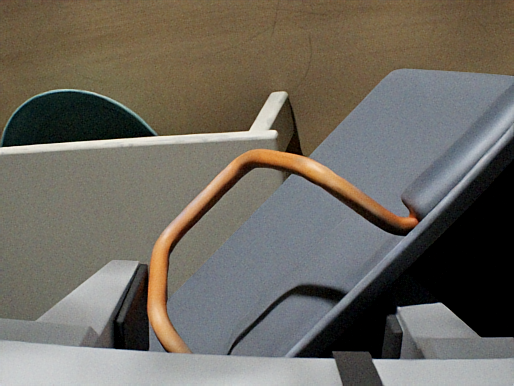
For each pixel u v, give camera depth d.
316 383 0.089
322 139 0.460
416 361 0.095
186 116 0.477
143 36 0.454
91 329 0.113
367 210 0.145
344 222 0.200
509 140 0.132
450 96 0.205
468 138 0.149
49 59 0.481
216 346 0.207
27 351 0.093
